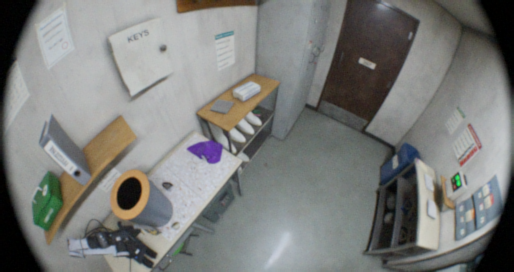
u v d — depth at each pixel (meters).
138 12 0.406
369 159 1.898
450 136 0.718
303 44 1.126
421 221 0.566
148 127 0.765
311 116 2.479
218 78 1.149
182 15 0.614
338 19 1.447
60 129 0.239
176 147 1.033
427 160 1.040
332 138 2.158
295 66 1.306
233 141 1.432
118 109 0.549
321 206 1.461
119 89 0.516
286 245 1.186
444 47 0.679
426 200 0.670
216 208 1.144
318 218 1.369
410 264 0.531
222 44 0.998
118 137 0.472
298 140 2.103
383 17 1.078
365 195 1.518
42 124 0.164
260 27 1.214
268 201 1.504
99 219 0.518
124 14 0.354
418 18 0.757
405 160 1.208
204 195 0.812
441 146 0.845
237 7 0.906
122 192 0.538
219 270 0.984
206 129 1.304
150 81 0.595
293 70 1.344
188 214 0.722
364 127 2.187
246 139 1.457
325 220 1.349
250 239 1.223
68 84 0.260
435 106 1.078
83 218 0.396
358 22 1.323
